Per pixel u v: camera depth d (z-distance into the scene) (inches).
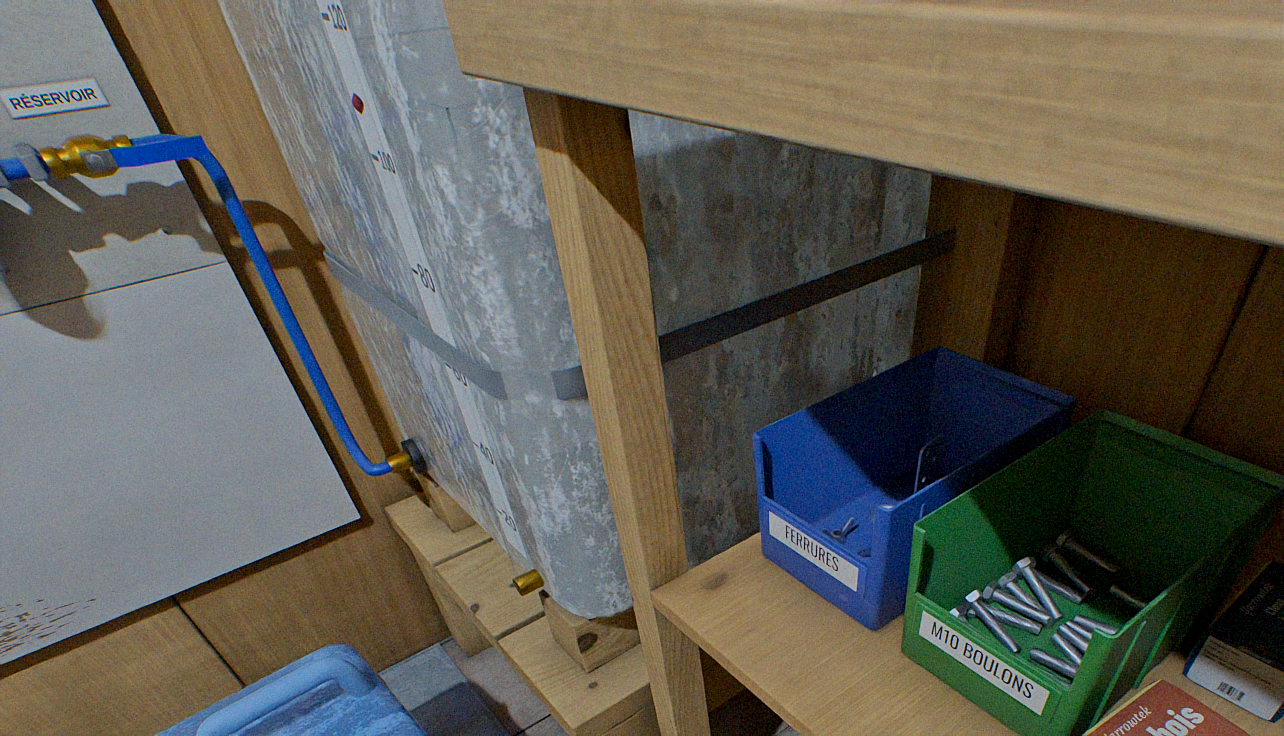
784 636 23.49
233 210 30.34
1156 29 6.19
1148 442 22.26
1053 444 22.09
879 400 26.17
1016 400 25.08
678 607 24.68
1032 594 24.16
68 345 30.91
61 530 34.12
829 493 27.10
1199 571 18.08
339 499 41.59
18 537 33.24
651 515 23.48
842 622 23.83
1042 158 7.39
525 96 16.20
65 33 26.46
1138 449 22.59
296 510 40.40
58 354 30.86
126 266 30.77
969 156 7.95
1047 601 23.12
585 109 15.81
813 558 23.63
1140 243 26.56
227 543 39.03
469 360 23.98
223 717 28.34
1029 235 28.55
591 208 17.03
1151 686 18.78
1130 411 29.88
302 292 35.88
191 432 35.35
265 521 39.67
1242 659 19.85
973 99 7.63
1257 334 25.16
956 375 26.50
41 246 28.88
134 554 36.53
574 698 32.33
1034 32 6.89
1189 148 6.41
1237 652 19.87
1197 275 25.66
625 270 18.40
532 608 36.67
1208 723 17.87
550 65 12.98
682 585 25.48
